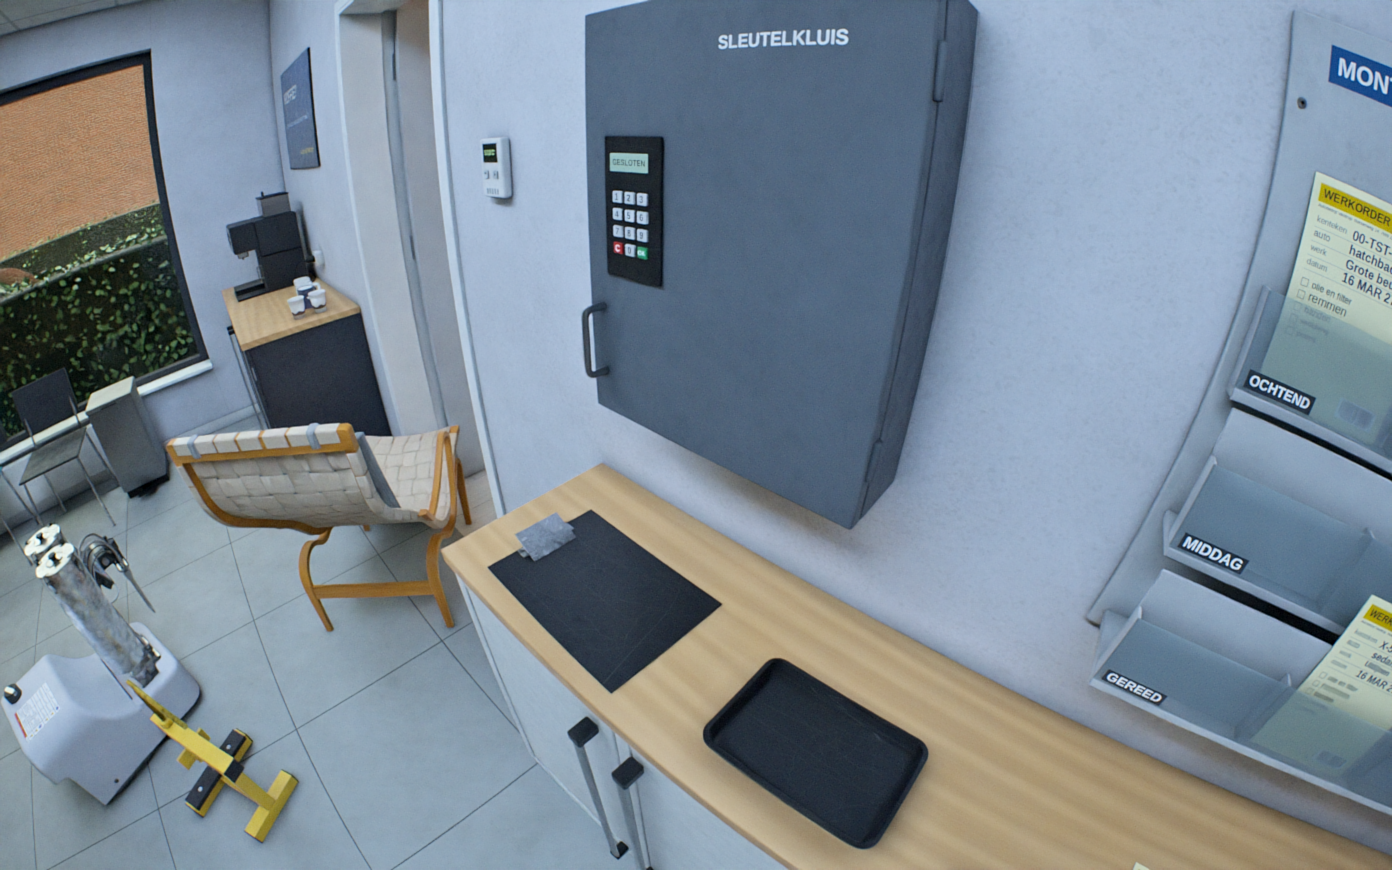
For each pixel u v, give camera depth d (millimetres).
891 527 715
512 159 975
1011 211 471
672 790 638
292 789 1111
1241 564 344
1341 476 272
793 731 623
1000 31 401
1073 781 521
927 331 560
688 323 641
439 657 1629
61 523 1794
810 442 586
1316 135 236
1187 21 282
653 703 661
